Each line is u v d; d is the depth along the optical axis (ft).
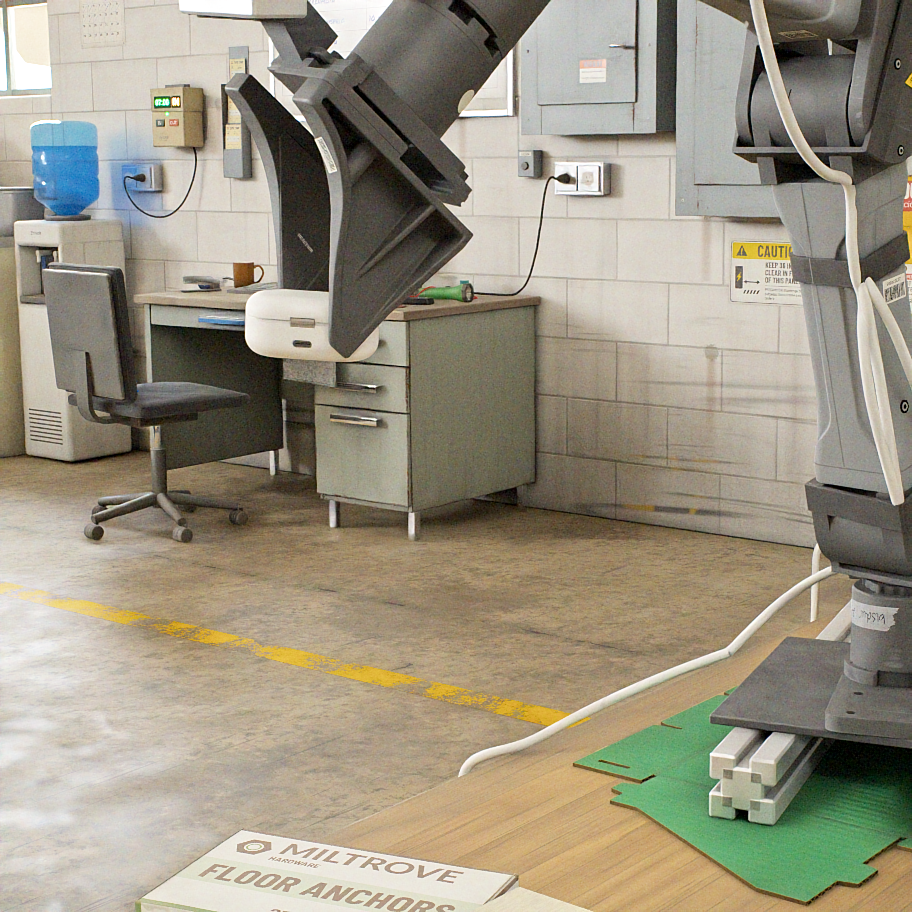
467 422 19.085
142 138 23.657
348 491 18.973
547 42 18.685
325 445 19.094
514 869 3.225
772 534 18.393
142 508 19.261
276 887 2.630
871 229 3.326
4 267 23.829
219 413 21.723
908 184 16.880
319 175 2.755
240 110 2.725
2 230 24.371
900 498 3.431
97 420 18.647
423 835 3.390
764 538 18.461
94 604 16.152
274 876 2.670
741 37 17.236
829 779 3.643
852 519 3.546
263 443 22.371
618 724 4.037
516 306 19.497
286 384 22.386
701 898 3.093
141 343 24.250
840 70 3.222
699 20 17.502
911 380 3.410
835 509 3.573
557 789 3.628
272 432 22.477
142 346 24.245
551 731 3.864
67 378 18.903
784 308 17.937
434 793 3.612
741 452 18.491
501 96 19.742
